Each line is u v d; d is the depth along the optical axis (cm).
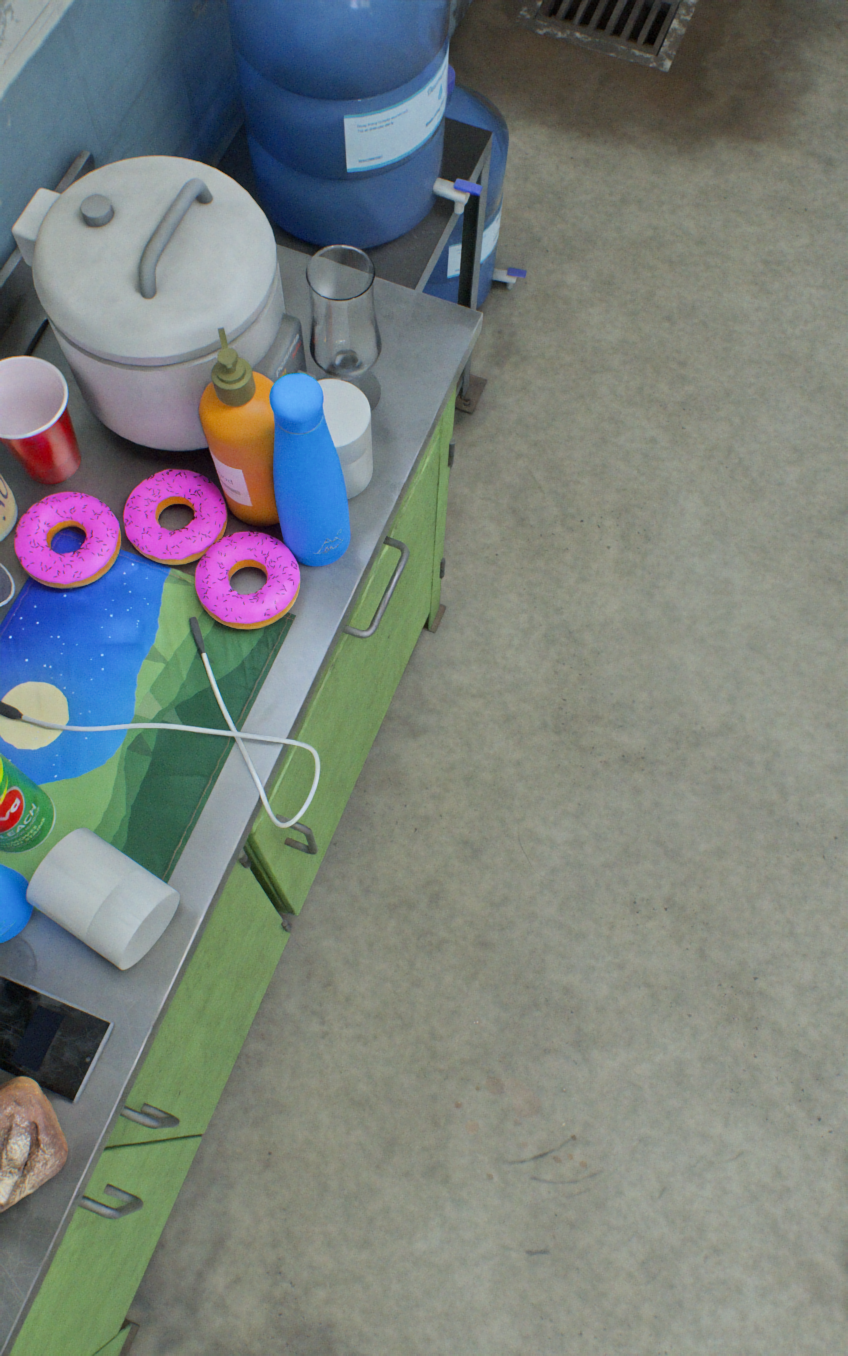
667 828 188.5
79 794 106.5
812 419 218.6
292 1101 171.8
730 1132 171.6
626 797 190.3
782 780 192.0
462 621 201.4
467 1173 168.7
